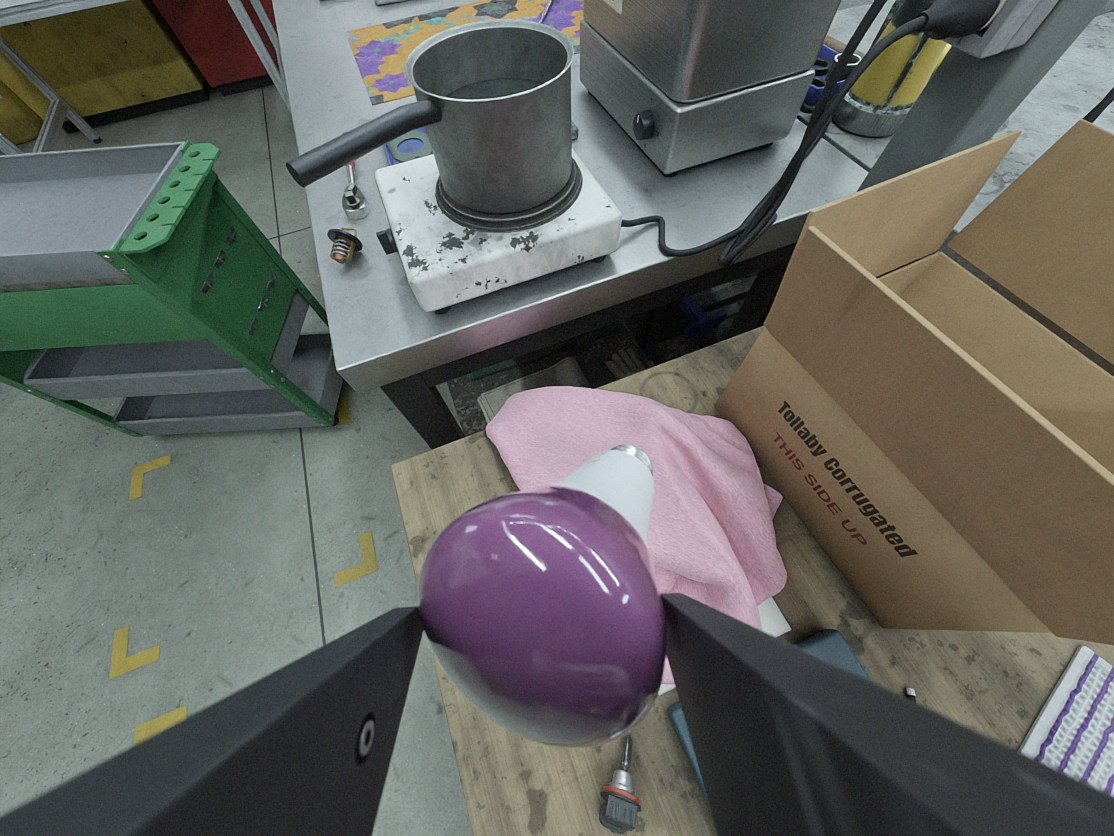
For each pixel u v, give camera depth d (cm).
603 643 8.2
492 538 9.0
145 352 119.4
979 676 34.4
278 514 127.5
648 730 33.9
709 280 54.1
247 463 136.3
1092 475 17.5
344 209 50.3
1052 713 32.8
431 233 39.9
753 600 33.7
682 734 31.9
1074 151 29.4
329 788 6.5
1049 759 31.5
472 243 38.9
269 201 203.8
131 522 128.7
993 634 35.8
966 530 25.2
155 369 116.2
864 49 64.9
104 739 102.3
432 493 44.4
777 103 47.9
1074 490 18.4
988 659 35.0
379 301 44.5
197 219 87.1
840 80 58.2
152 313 84.0
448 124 32.6
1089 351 38.9
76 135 244.2
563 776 32.8
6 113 231.7
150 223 73.5
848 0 73.4
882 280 36.9
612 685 8.4
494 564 8.8
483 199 37.7
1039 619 23.9
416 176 44.5
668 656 10.6
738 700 6.7
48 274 74.2
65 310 82.4
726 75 42.8
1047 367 34.1
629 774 31.0
